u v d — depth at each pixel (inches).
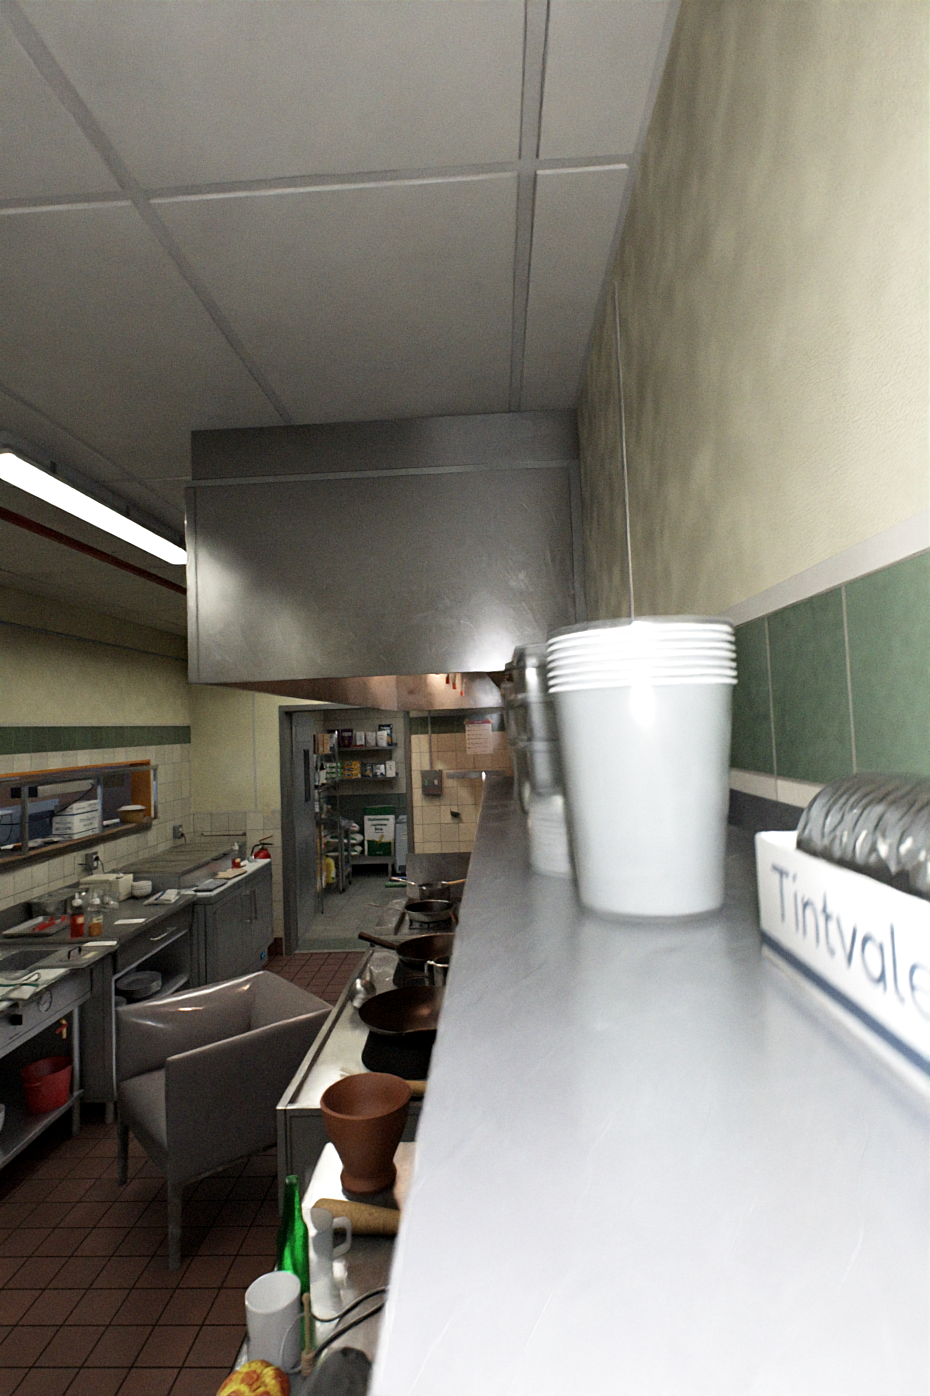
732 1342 5.42
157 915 155.26
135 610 190.58
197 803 244.26
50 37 34.46
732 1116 8.48
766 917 13.83
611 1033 10.85
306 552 77.80
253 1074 108.11
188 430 79.24
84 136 40.20
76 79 36.70
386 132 40.70
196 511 78.58
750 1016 11.27
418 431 77.88
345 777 373.11
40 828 269.16
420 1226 6.82
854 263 19.34
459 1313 5.79
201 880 188.90
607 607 62.75
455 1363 5.34
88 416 74.86
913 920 8.87
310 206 46.20
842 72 19.55
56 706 171.02
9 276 51.93
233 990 130.98
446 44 35.59
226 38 34.84
